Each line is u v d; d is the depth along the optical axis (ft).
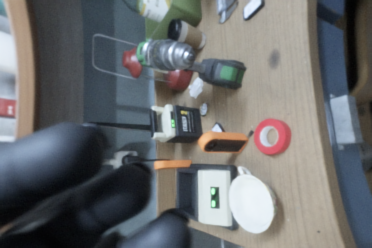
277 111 1.387
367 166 2.828
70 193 0.305
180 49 1.103
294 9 1.341
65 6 2.229
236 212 1.455
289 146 1.307
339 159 1.305
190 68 1.595
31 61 1.430
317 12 1.521
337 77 1.468
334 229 1.106
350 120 1.273
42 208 0.303
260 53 1.529
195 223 2.115
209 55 2.042
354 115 1.301
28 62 1.421
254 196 1.474
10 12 1.443
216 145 1.457
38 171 0.225
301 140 1.247
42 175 0.226
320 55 1.381
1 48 1.574
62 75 2.091
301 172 1.240
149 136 2.483
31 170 0.224
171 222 0.308
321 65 1.371
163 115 1.976
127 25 2.558
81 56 2.214
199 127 2.058
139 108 2.469
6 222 0.249
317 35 1.391
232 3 1.792
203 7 2.166
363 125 3.034
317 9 1.495
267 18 1.498
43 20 2.107
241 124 1.646
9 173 0.225
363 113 3.043
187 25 1.946
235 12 1.770
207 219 1.601
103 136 0.286
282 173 1.338
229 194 1.494
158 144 2.459
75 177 0.239
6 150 0.233
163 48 1.212
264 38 1.507
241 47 1.689
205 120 2.048
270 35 1.467
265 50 1.494
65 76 2.103
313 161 1.187
